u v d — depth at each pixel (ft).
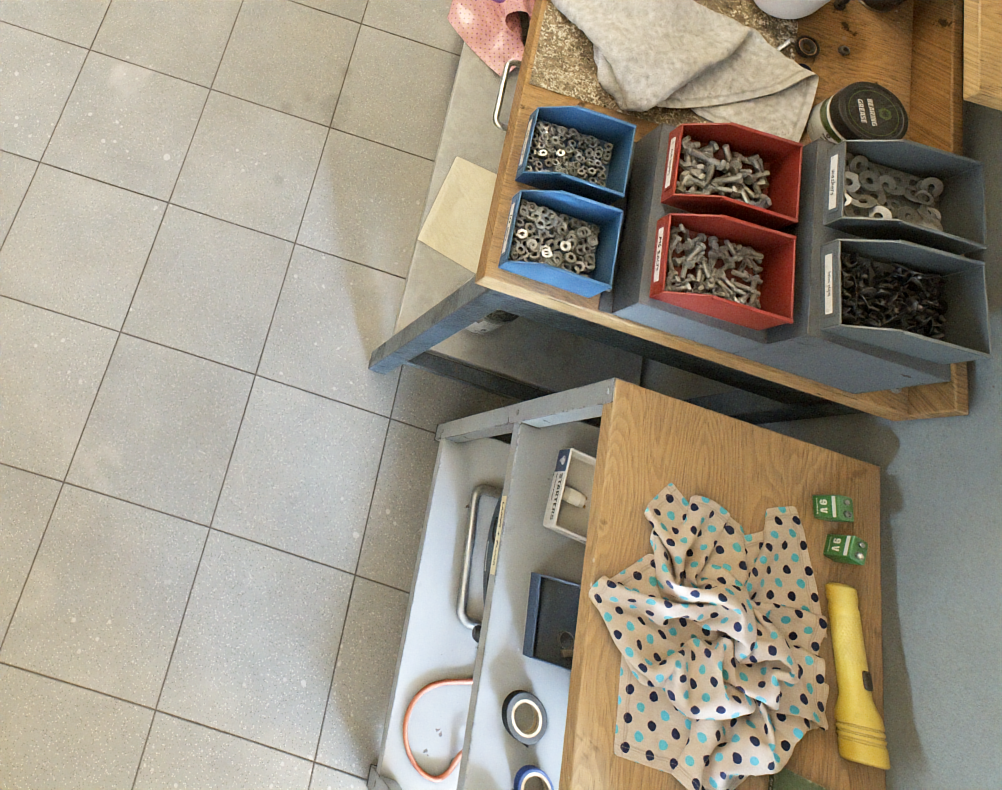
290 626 5.639
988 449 3.364
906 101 4.185
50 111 6.664
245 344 6.225
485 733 4.129
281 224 6.581
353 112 7.001
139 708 5.385
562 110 3.764
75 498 5.734
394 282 6.536
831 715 3.381
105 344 6.099
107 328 6.146
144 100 6.799
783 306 3.306
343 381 6.223
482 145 6.313
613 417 3.663
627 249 3.651
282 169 6.744
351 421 6.132
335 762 5.422
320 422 6.102
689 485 3.606
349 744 5.463
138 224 6.436
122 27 7.002
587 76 4.009
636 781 3.214
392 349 5.554
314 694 5.528
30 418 5.869
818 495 3.627
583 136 3.859
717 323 3.417
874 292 3.203
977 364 3.515
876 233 3.310
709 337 3.526
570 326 4.034
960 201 3.353
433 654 5.485
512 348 5.800
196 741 5.365
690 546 3.432
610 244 3.565
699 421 3.706
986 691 3.124
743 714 3.234
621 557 3.471
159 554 5.683
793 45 4.216
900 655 3.475
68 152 6.565
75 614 5.509
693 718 3.250
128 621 5.532
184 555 5.699
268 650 5.576
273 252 6.495
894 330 3.040
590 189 3.635
